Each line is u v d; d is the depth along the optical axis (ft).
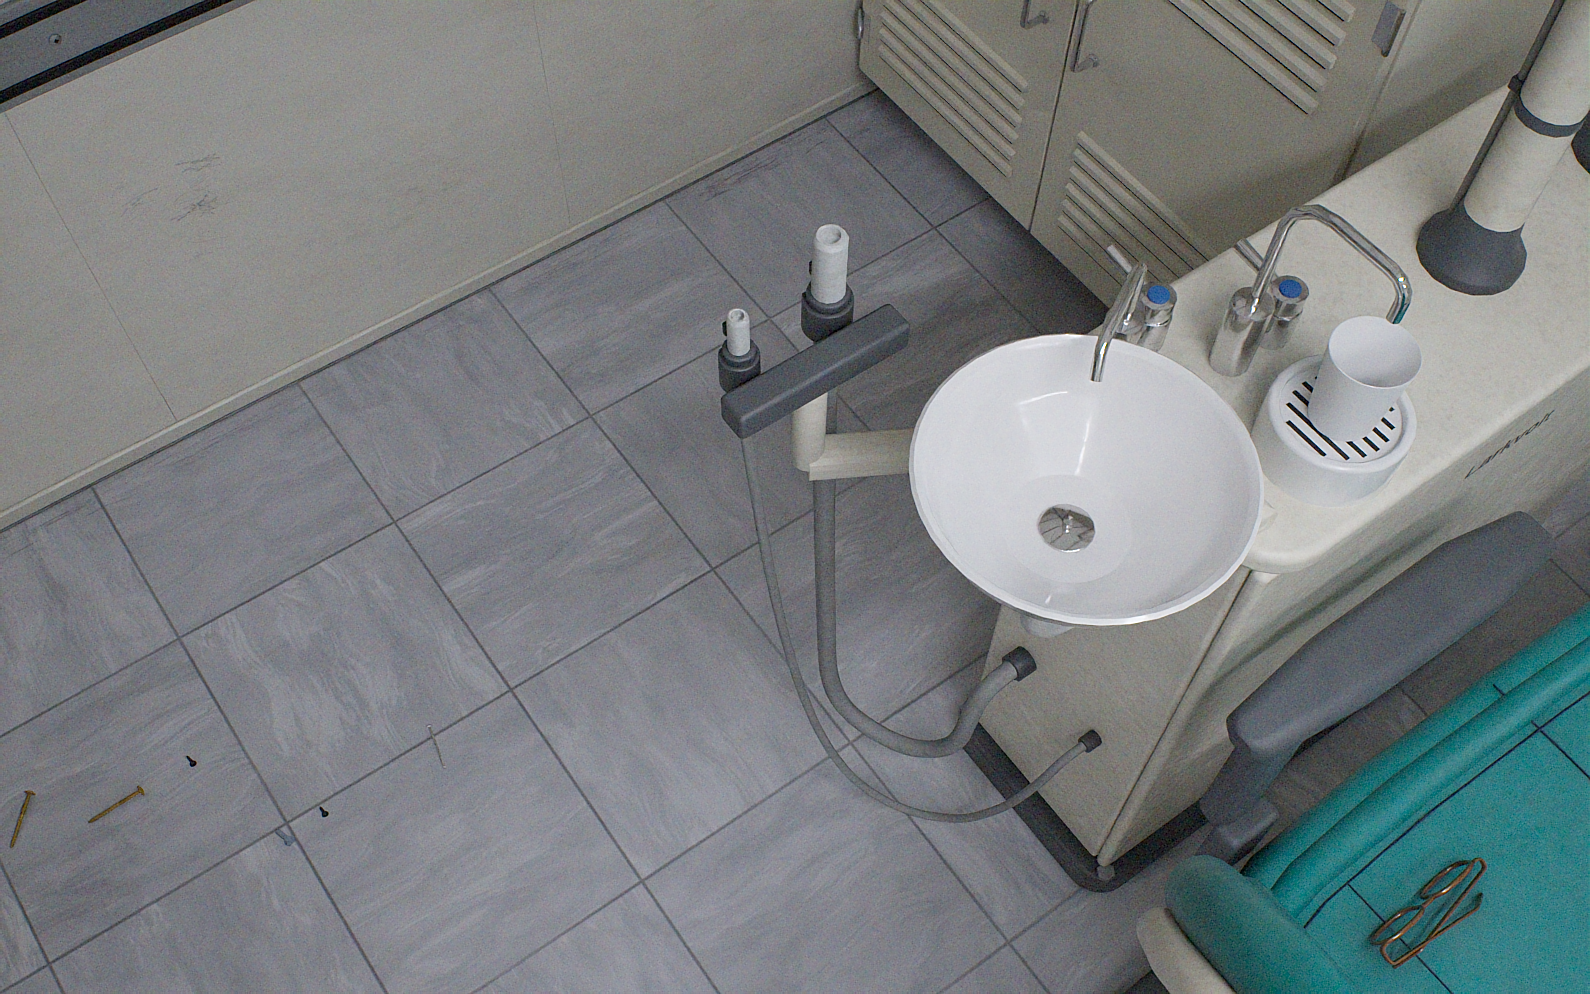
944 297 7.585
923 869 6.098
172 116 5.862
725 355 3.852
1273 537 3.927
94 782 6.255
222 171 6.189
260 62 5.922
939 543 3.466
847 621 6.659
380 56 6.239
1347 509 3.972
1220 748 5.475
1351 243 3.571
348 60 6.160
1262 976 2.774
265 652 6.562
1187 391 3.722
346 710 6.428
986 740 6.205
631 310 7.527
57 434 6.677
